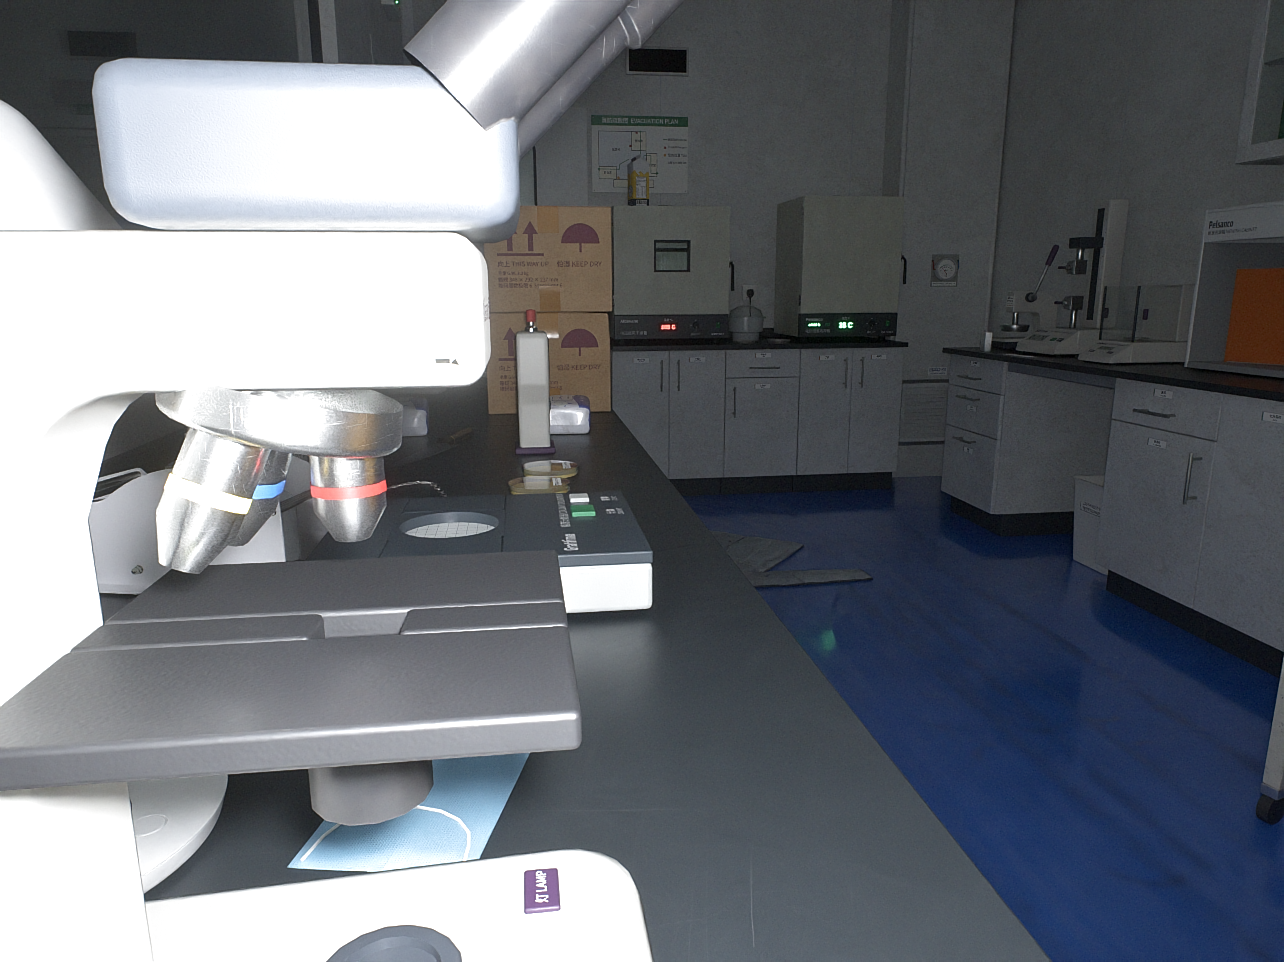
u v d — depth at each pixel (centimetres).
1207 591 277.0
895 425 493.1
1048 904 164.3
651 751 55.2
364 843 45.9
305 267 20.2
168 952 31.2
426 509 91.5
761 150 510.5
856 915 40.7
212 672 21.9
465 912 33.1
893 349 483.3
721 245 461.6
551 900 33.4
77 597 25.0
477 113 18.7
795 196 518.8
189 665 22.3
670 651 70.5
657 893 42.2
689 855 45.0
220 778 49.2
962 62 489.4
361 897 33.9
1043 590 335.2
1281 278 288.4
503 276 198.4
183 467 21.3
